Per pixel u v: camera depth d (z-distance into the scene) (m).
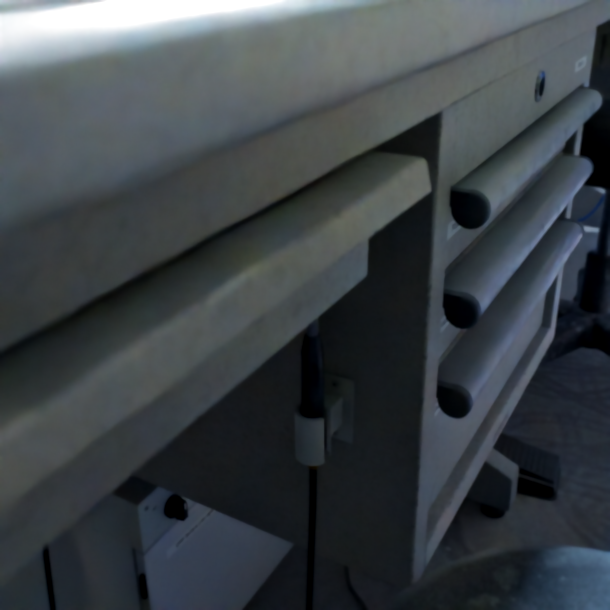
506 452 1.306
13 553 0.227
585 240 2.318
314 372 0.546
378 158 0.382
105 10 0.189
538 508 1.250
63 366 0.202
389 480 0.607
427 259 0.519
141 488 0.814
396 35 0.291
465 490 0.741
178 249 0.249
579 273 1.853
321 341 0.543
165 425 0.283
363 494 0.627
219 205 0.265
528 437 1.425
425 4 0.310
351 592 1.094
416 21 0.305
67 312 0.211
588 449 1.390
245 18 0.207
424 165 0.380
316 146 0.318
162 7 0.194
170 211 0.242
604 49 1.022
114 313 0.230
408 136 0.495
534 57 0.604
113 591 0.875
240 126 0.212
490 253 0.631
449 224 0.573
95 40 0.163
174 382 0.224
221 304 0.243
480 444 0.775
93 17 0.173
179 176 0.242
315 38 0.238
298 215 0.307
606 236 1.504
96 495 0.256
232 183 0.269
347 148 0.343
